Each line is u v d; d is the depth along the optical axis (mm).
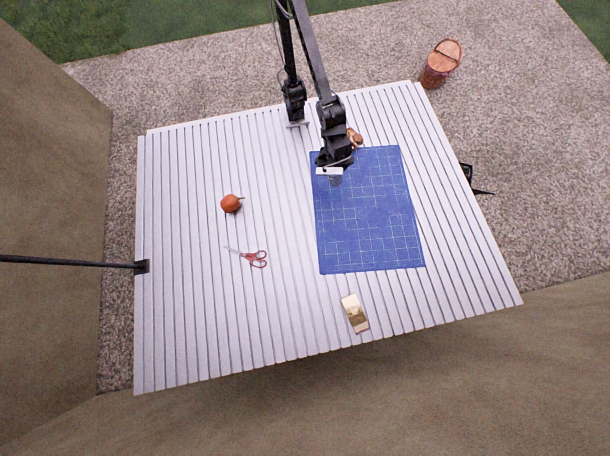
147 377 734
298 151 975
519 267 1653
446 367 863
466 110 2084
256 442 682
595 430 464
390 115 1019
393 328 759
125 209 1875
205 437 764
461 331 1181
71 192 1621
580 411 520
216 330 776
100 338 1583
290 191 919
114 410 1166
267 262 836
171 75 2319
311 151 970
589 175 1858
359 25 2467
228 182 939
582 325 928
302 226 886
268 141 1008
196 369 738
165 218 899
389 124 1019
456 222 863
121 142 2079
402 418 644
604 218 1745
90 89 2296
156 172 963
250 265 839
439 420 602
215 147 992
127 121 2150
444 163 939
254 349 751
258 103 2170
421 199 894
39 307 1282
